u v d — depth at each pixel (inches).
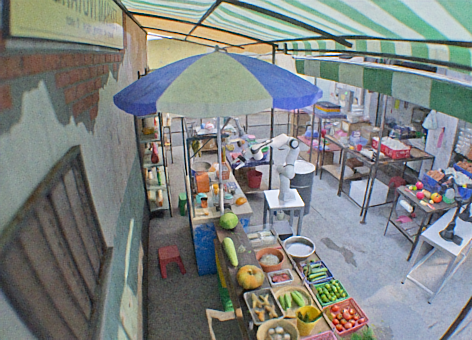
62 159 39.90
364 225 152.19
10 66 23.28
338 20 51.89
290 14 68.30
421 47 49.34
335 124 184.74
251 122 371.47
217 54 76.61
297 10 57.01
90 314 39.58
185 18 116.56
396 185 182.74
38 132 32.32
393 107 232.63
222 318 97.75
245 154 114.41
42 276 27.12
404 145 157.05
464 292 93.74
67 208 40.52
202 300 106.15
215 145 266.79
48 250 30.83
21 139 27.33
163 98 58.54
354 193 173.46
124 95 71.12
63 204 38.65
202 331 91.70
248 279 69.19
